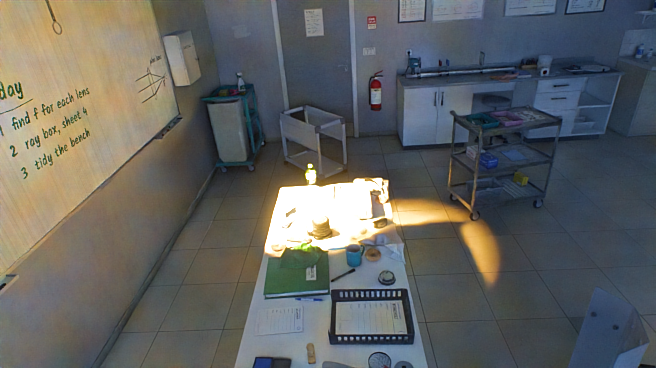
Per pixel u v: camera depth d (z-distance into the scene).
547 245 3.182
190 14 4.301
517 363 2.278
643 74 4.544
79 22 2.431
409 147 5.014
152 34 3.370
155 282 3.136
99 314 2.496
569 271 2.904
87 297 2.392
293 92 5.268
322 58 5.044
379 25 4.836
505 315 2.591
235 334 2.617
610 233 3.258
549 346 2.361
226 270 3.202
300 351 1.573
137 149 3.028
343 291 1.776
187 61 3.766
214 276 3.148
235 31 4.906
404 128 4.818
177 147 3.786
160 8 3.583
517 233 3.350
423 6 4.715
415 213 3.734
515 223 3.478
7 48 1.895
